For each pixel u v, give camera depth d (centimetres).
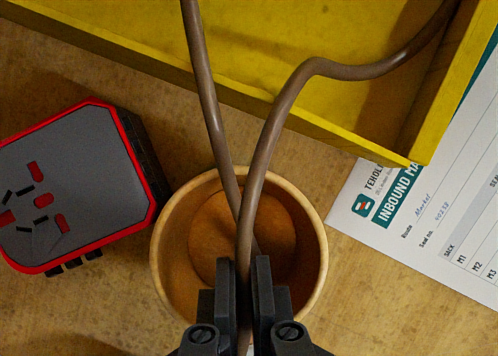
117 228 20.3
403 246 24.7
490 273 24.8
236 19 21.1
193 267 25.1
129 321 27.2
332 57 21.4
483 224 24.0
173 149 23.7
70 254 20.8
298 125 19.6
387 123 22.2
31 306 27.3
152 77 22.6
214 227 24.3
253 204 16.3
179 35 21.5
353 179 23.7
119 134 18.9
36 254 20.9
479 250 24.5
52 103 23.3
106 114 18.7
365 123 22.2
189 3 15.2
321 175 23.7
